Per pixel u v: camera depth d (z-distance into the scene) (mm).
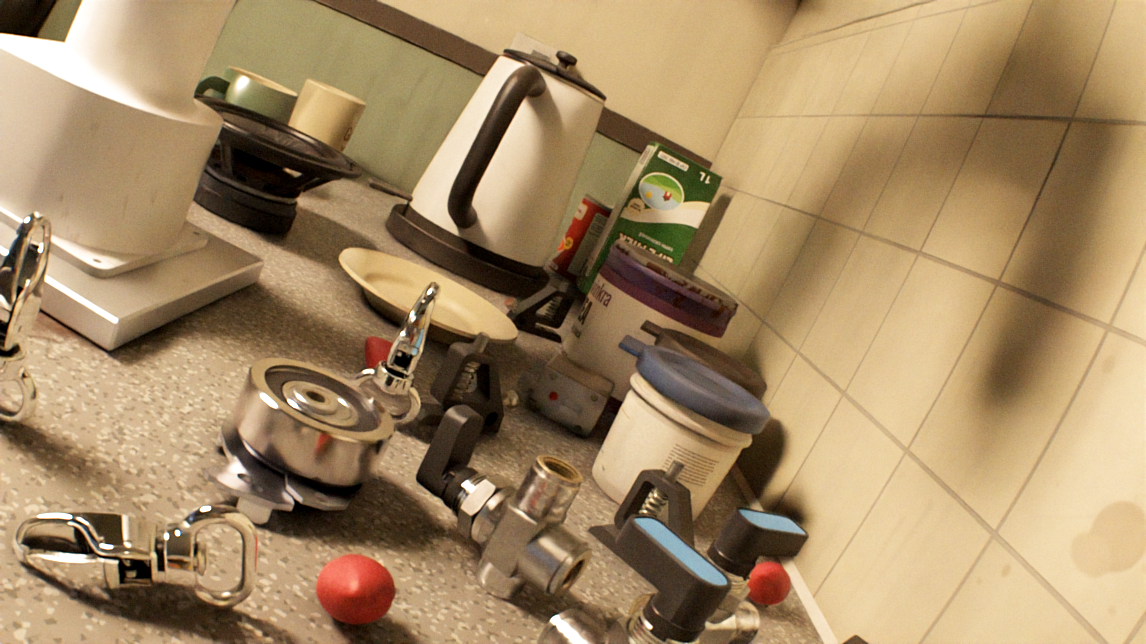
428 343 552
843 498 450
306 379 318
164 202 371
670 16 1116
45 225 218
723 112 1151
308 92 935
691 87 1141
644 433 438
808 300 629
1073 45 391
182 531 198
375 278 610
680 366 478
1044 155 389
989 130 458
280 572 246
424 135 1141
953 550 335
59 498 213
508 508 292
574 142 812
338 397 317
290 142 662
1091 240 326
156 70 349
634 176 968
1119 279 298
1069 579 257
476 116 802
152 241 377
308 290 529
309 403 292
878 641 353
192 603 209
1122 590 229
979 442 353
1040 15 438
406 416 398
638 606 288
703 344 577
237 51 1097
